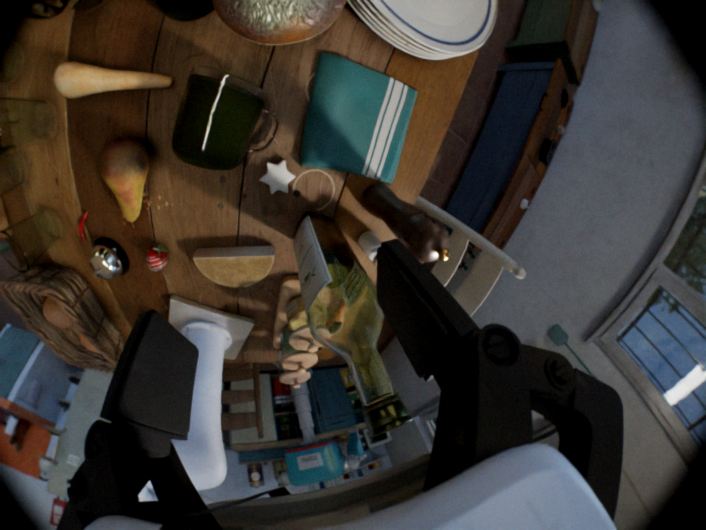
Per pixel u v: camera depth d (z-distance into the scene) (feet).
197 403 0.750
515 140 2.478
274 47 0.480
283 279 1.172
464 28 0.425
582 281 2.158
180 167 0.637
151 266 0.726
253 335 1.447
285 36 0.322
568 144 2.199
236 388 5.531
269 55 0.495
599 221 1.845
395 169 0.967
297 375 1.389
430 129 0.871
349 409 6.297
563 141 2.287
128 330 1.002
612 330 1.548
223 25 0.354
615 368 1.278
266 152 0.745
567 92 1.572
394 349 7.310
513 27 1.712
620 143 1.190
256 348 1.569
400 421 0.316
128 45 0.233
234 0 0.195
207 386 0.867
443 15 0.392
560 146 2.376
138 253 0.758
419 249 0.641
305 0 0.237
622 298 1.411
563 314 2.443
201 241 0.877
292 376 1.379
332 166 0.856
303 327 1.033
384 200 0.869
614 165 1.409
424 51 0.512
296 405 4.513
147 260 0.712
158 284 0.910
